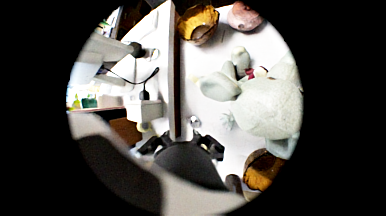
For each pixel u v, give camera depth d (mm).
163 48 257
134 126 317
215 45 238
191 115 301
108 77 293
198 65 273
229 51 220
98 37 109
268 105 59
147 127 295
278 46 149
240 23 161
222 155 102
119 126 257
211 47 245
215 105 257
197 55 271
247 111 80
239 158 227
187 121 311
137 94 346
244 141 219
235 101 95
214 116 261
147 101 216
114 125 241
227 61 173
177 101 320
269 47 163
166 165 50
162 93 271
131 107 214
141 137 351
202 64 266
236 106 95
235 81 155
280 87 54
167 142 118
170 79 272
